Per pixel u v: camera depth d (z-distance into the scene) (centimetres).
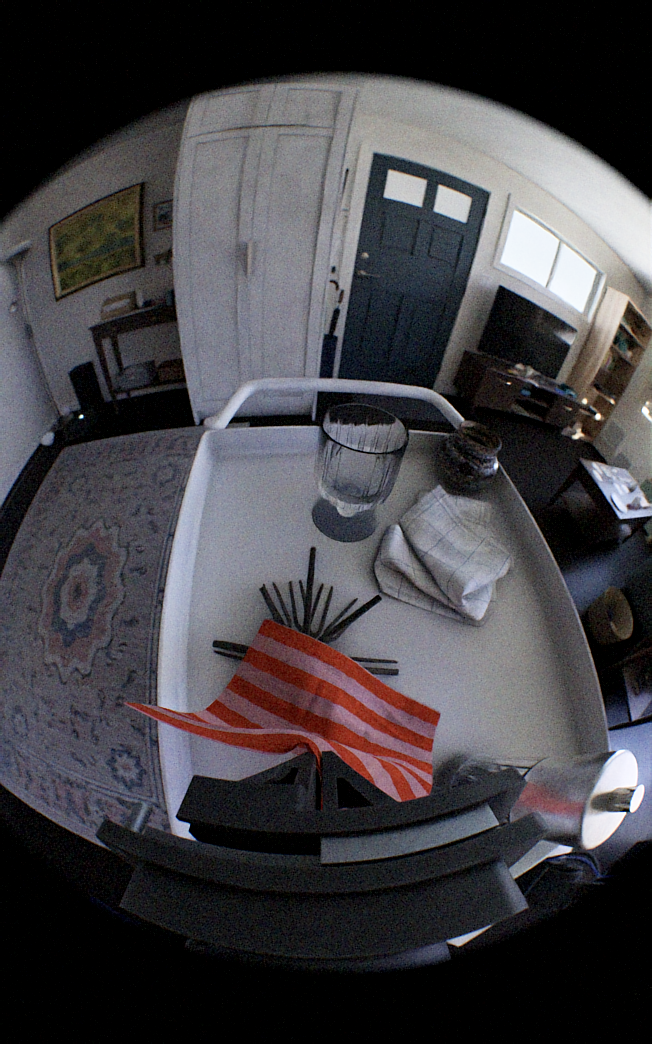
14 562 87.3
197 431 163.9
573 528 154.9
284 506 32.3
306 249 93.7
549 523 153.5
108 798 42.6
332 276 149.4
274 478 34.9
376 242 128.9
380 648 23.8
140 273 111.6
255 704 18.0
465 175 69.2
